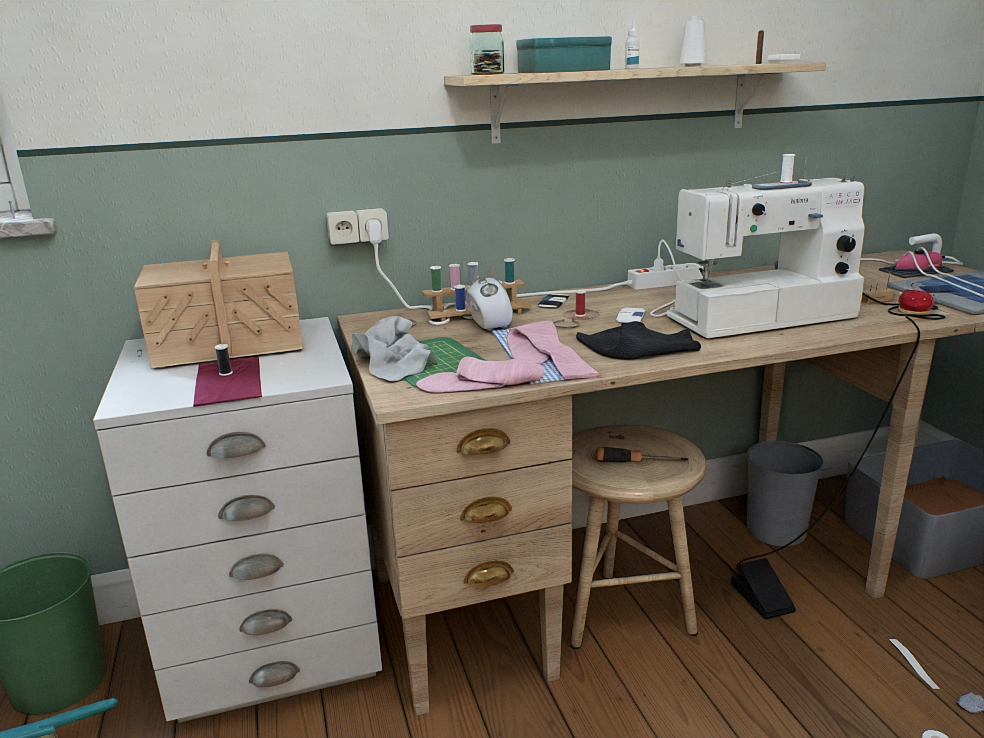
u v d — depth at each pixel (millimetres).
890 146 2209
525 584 1600
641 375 1484
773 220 1626
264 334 1618
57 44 1555
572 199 1984
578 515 2312
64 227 1669
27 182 1621
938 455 2345
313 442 1497
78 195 1656
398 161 1826
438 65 1779
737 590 2027
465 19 1763
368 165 1809
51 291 1704
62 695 1714
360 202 1832
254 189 1754
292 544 1558
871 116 2157
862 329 1671
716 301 1613
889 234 2312
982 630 1865
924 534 2003
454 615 1977
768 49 2001
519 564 1578
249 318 1598
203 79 1651
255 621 1576
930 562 2028
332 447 1512
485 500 1499
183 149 1685
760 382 2359
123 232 1706
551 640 1712
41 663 1663
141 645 1911
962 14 2132
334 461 1523
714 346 1603
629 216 2046
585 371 1475
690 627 1872
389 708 1699
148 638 1535
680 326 1728
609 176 1992
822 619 1919
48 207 1647
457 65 1791
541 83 1861
